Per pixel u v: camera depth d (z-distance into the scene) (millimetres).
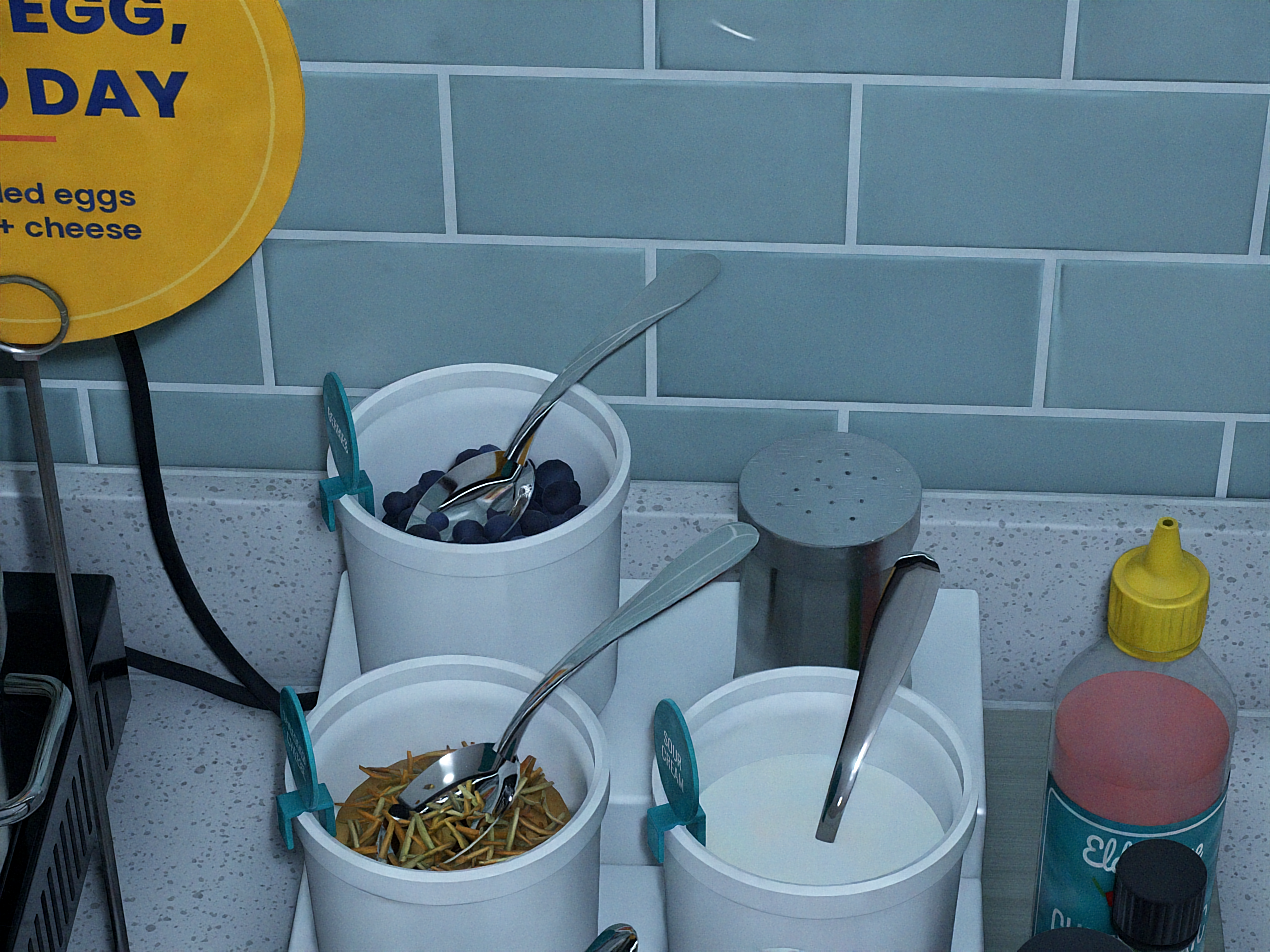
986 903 1228
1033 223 1246
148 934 1280
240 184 922
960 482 1328
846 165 1234
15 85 905
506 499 1171
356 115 1232
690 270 1228
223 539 1344
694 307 1280
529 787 1106
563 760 1113
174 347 1308
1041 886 1141
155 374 1317
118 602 1369
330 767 1105
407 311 1289
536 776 1108
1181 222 1241
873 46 1200
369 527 1123
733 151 1232
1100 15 1186
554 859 1049
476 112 1228
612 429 1163
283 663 1386
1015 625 1348
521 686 1114
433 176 1248
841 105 1217
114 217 932
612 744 1193
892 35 1196
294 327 1298
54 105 909
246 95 903
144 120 910
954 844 1047
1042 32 1192
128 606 1370
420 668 1115
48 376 1321
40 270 946
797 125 1223
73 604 1029
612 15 1198
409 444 1197
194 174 921
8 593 1308
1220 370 1285
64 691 1150
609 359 1299
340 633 1242
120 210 930
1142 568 1056
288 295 1288
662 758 1052
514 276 1275
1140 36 1190
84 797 1270
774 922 1045
